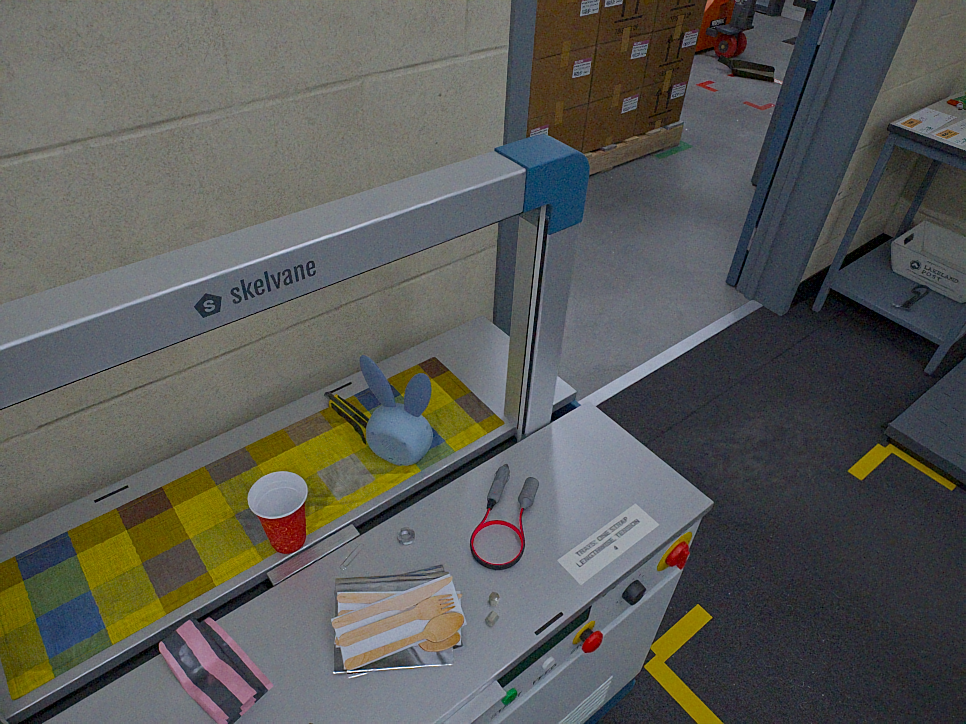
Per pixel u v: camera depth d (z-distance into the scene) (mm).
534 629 924
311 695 849
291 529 952
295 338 1260
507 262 1507
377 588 911
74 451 1098
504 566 985
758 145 4067
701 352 2617
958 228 2843
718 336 2694
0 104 790
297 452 1138
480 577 980
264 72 960
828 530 2026
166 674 862
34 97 807
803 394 2463
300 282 704
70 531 1009
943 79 2551
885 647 1762
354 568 983
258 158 1024
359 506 1063
